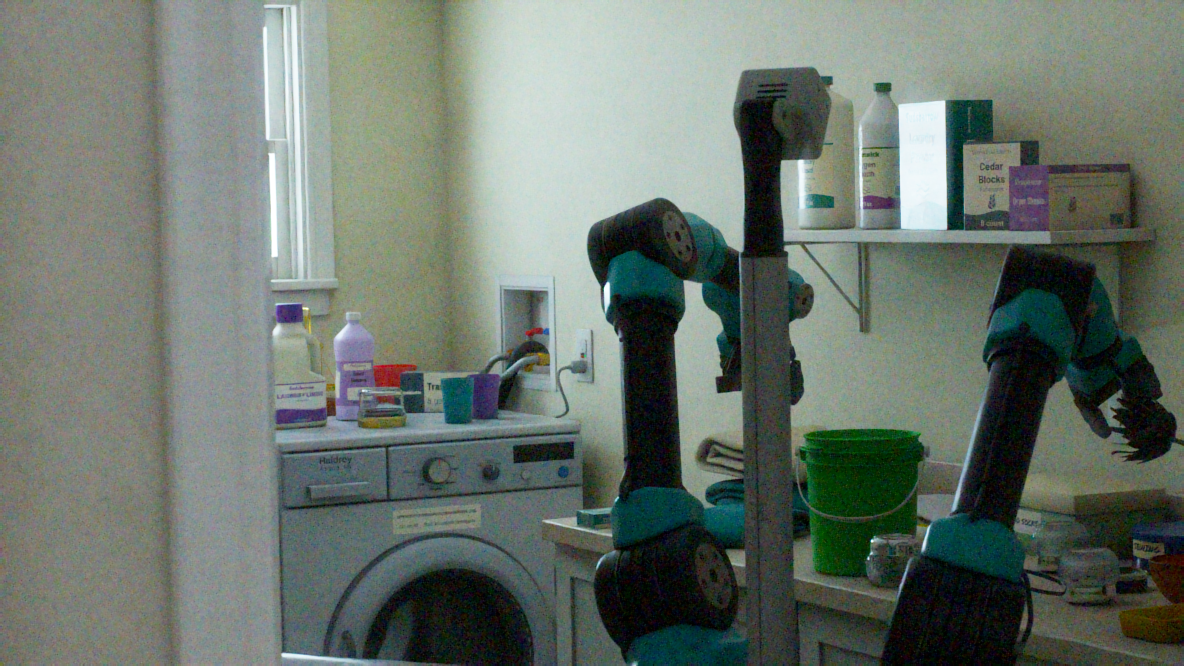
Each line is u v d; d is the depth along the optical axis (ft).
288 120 19.840
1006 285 9.527
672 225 10.469
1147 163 12.902
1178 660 9.856
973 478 9.000
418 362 20.275
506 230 19.421
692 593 9.497
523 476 17.856
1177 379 12.771
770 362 9.019
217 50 5.132
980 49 14.088
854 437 12.629
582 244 18.338
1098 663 10.219
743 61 16.290
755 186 9.008
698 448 14.839
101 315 5.075
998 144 13.225
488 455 17.741
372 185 20.047
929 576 8.645
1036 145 13.229
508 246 19.402
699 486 17.009
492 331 19.712
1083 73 13.317
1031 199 12.778
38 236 5.012
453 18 20.098
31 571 5.026
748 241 9.037
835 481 12.153
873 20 14.989
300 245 19.833
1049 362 9.364
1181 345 12.734
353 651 17.004
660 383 10.087
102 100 5.063
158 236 5.124
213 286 5.134
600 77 17.992
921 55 14.580
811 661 12.244
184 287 5.096
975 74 14.138
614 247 10.416
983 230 13.306
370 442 17.344
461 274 20.166
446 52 20.239
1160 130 12.805
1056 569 12.077
